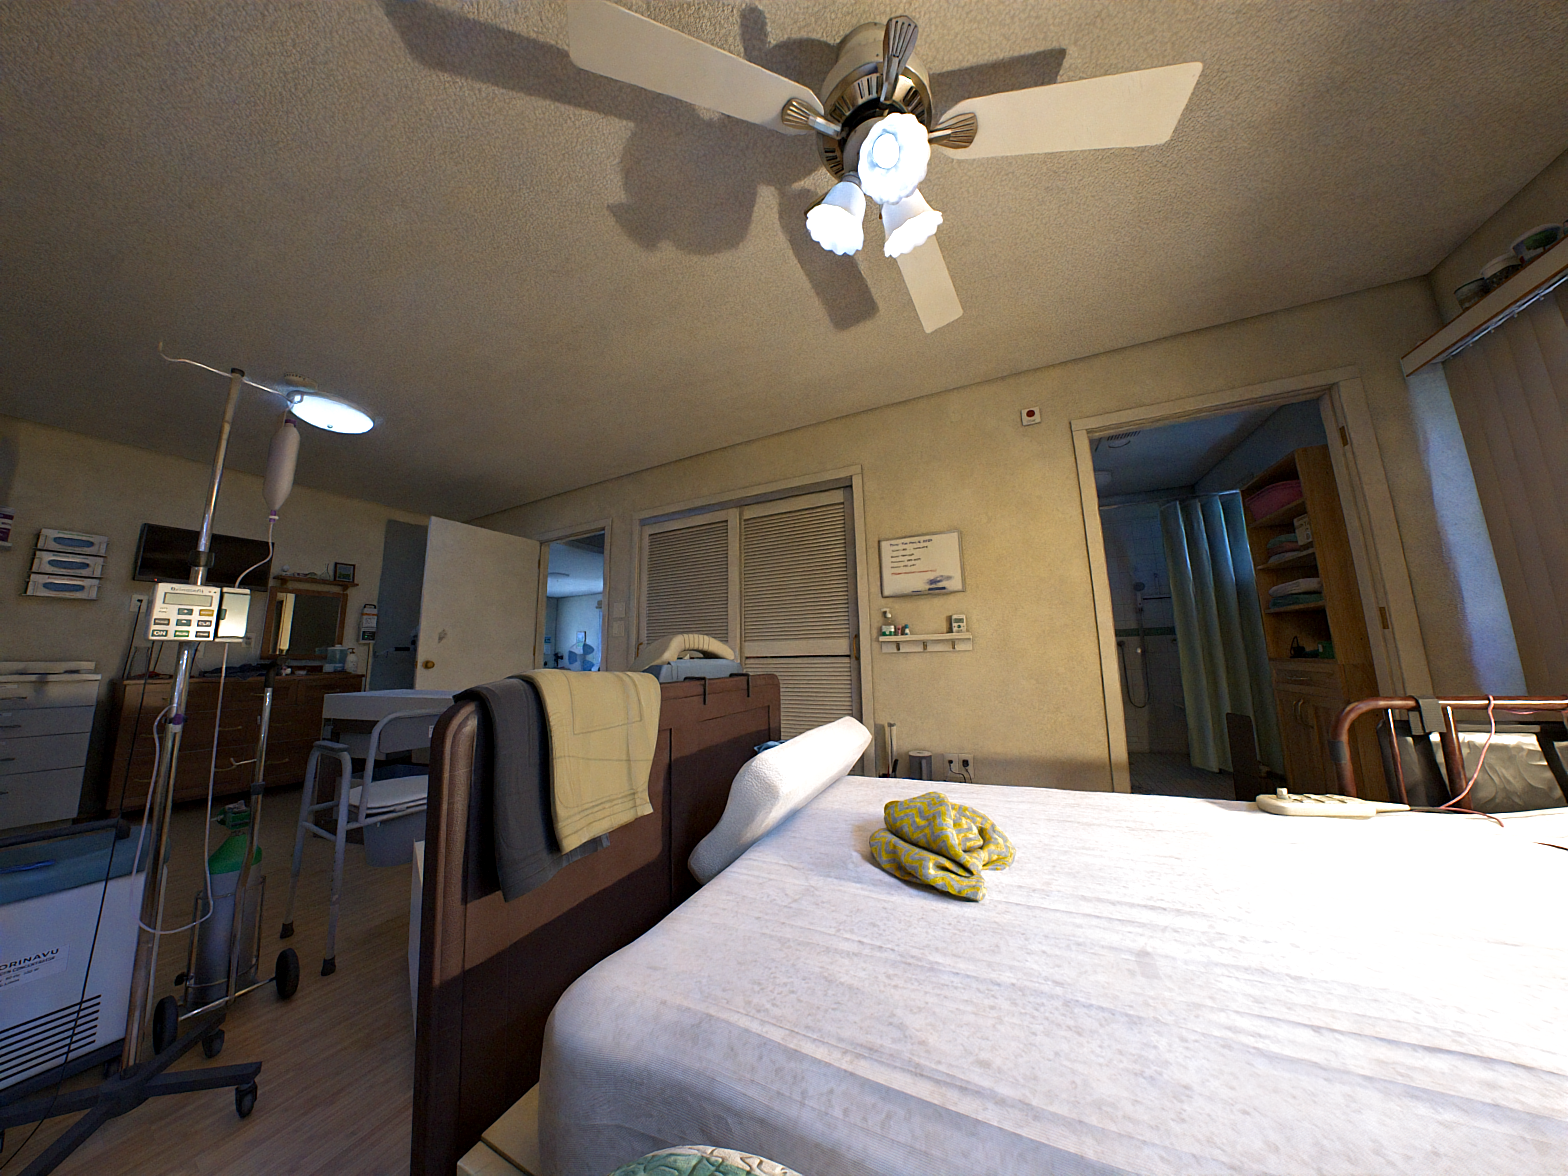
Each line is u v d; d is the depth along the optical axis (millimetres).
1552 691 1288
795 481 2850
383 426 2702
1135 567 4071
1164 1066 299
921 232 1083
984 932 469
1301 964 387
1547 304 1211
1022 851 662
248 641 3177
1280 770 2782
